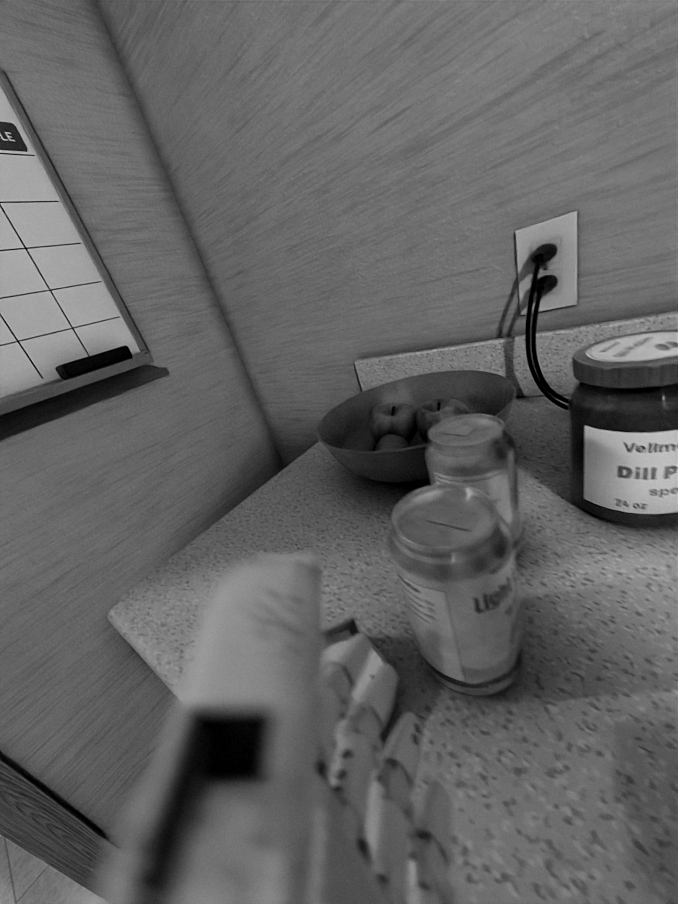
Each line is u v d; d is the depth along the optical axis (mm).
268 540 419
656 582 241
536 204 452
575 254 451
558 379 518
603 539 283
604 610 234
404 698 222
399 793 124
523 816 164
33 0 621
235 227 760
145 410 792
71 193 672
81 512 707
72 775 719
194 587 382
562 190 432
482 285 534
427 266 567
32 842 663
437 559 166
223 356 937
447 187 499
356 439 546
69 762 713
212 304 906
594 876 144
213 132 677
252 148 646
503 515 260
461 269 540
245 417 1001
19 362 617
